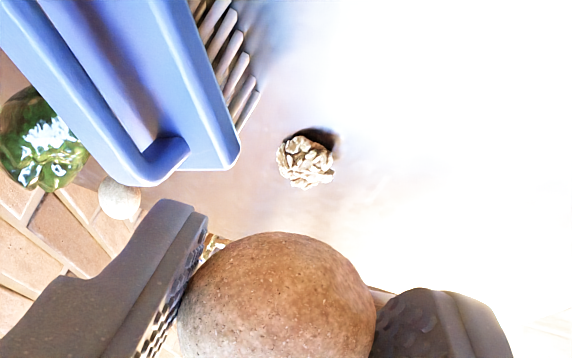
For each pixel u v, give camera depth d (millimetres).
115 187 298
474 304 58
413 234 216
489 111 137
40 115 213
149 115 166
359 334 58
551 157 142
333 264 59
